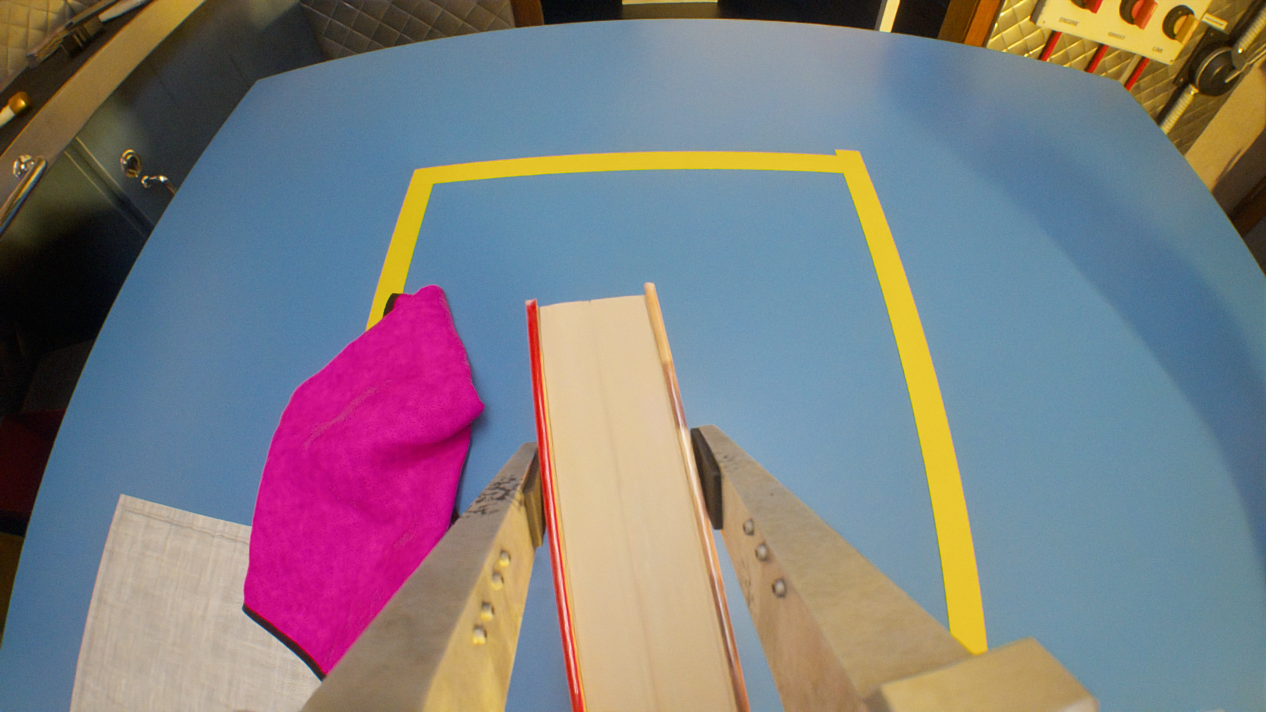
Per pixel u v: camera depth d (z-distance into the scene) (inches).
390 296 12.96
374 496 10.04
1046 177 15.57
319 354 12.71
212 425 11.75
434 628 2.30
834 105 17.24
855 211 14.51
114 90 16.26
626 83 18.05
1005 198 14.92
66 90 13.55
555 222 14.54
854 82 18.11
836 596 2.30
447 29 36.42
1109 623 8.54
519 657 9.20
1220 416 10.68
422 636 2.24
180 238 15.60
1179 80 34.76
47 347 26.88
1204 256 13.84
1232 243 14.27
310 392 11.44
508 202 15.05
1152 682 7.68
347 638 8.77
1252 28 26.12
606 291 13.28
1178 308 12.65
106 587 9.40
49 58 18.91
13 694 7.54
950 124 16.89
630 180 15.29
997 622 8.94
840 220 14.33
